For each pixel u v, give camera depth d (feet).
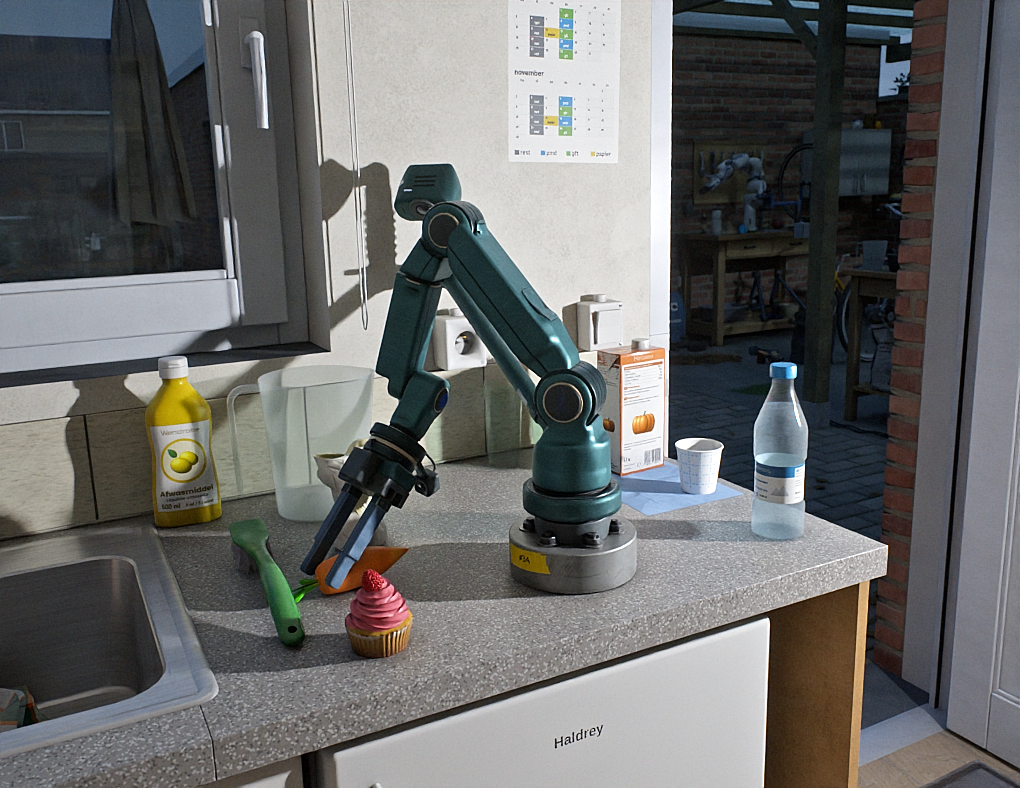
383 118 4.422
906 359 7.695
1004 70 6.247
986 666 6.933
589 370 3.319
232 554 3.716
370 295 4.547
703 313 25.445
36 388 3.925
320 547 3.342
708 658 3.364
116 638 3.758
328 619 3.128
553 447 3.268
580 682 3.107
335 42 4.255
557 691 3.066
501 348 4.021
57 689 3.699
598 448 3.275
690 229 25.553
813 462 14.399
